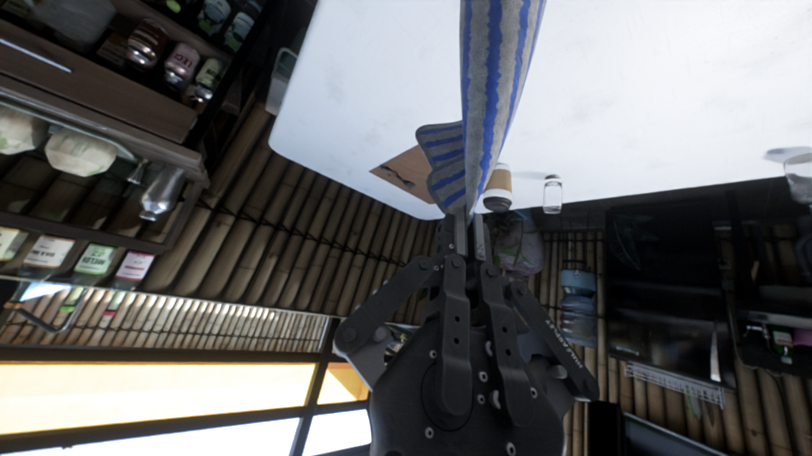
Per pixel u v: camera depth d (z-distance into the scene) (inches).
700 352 54.98
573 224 101.72
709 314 55.84
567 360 4.36
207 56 32.40
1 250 28.33
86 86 23.56
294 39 42.95
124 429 35.57
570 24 10.65
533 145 18.71
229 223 45.47
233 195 46.27
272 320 154.39
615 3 9.63
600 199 77.72
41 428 100.12
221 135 43.68
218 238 44.15
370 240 63.76
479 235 5.61
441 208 6.79
